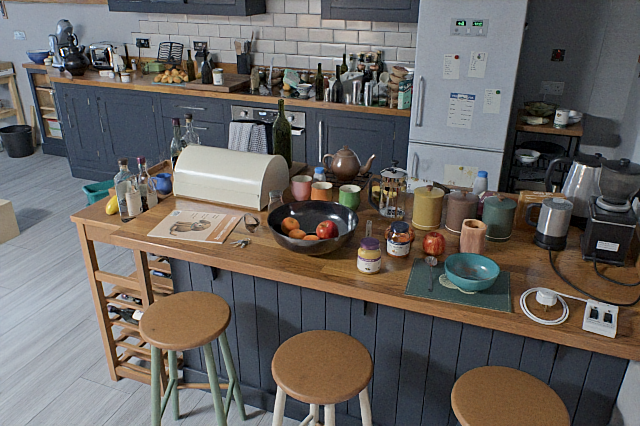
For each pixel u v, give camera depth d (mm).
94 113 4381
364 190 2162
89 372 2472
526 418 1406
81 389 2373
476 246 1657
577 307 1422
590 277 1559
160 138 4229
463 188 2184
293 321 2011
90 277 2178
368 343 1918
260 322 2079
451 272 1459
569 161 1866
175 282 2166
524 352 1694
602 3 3281
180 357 2465
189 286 2145
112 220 2014
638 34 3260
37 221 3932
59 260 3412
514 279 1549
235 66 4385
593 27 3350
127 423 2197
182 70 4592
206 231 1814
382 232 1821
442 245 1651
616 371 1602
